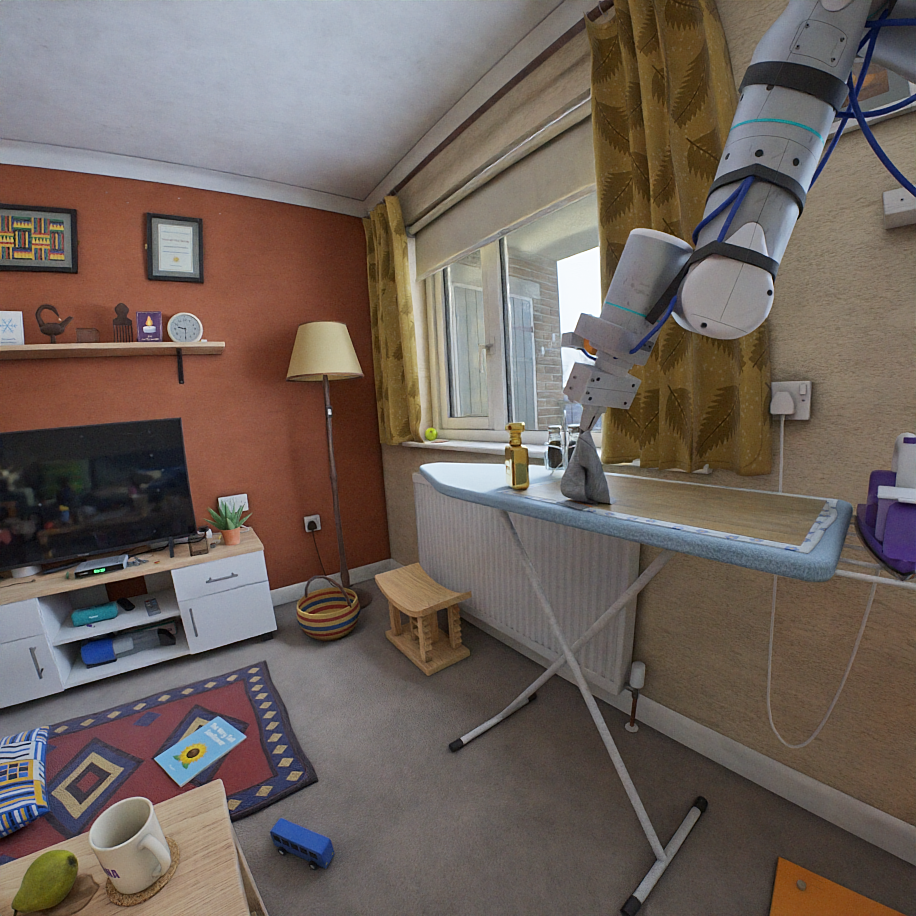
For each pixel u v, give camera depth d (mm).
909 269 576
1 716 1115
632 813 861
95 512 1409
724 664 961
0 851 672
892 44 282
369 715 1285
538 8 978
